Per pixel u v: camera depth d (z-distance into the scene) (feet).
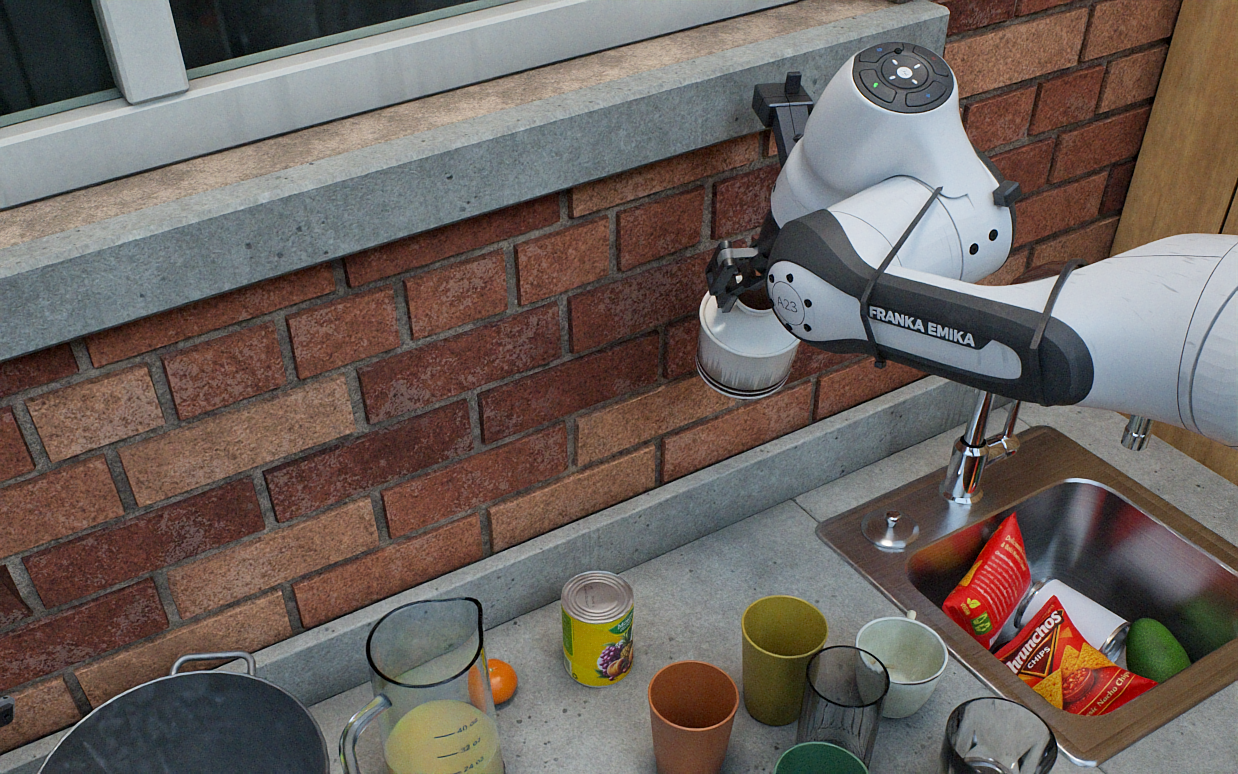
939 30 3.605
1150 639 4.351
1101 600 4.758
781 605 3.739
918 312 2.294
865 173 2.653
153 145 2.994
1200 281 1.932
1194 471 4.606
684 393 4.146
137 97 2.907
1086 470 4.651
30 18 6.007
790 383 4.427
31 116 2.928
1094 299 2.048
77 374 3.032
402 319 3.420
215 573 3.603
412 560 3.974
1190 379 1.939
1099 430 4.855
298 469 3.524
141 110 2.930
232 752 3.559
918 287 2.303
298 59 3.098
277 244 2.958
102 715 3.325
